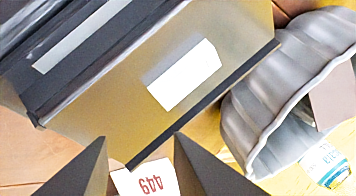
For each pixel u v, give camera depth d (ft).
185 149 0.267
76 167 0.244
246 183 0.225
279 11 1.385
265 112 1.325
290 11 1.439
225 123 1.502
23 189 1.177
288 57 1.318
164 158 1.684
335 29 1.303
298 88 1.236
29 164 1.105
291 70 1.278
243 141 1.420
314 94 1.473
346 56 1.222
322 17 1.352
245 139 1.410
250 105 1.362
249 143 1.395
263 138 1.289
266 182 5.116
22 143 1.018
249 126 1.400
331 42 1.283
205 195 0.217
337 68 1.499
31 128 0.998
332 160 1.997
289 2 1.383
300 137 1.938
